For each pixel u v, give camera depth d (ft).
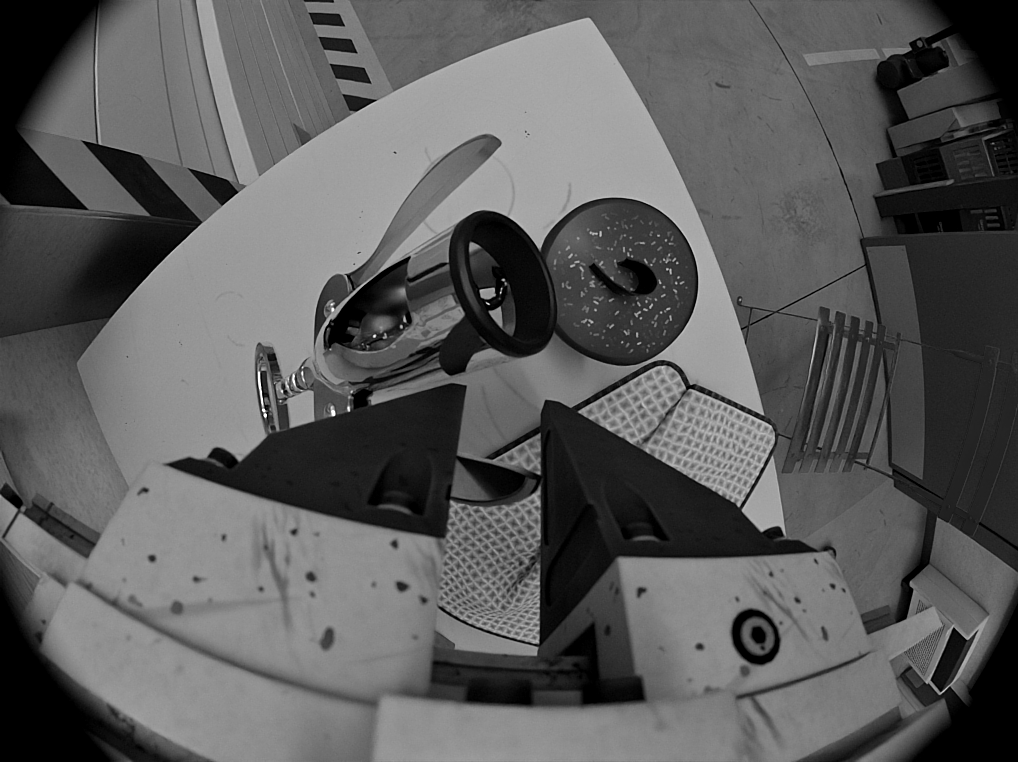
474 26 3.257
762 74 3.281
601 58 0.772
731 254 3.744
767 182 3.567
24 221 0.419
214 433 0.971
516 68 0.781
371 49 3.296
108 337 0.912
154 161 0.882
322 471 0.176
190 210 1.049
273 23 2.432
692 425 0.901
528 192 0.846
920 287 2.903
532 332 0.343
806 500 4.337
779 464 4.222
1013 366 1.403
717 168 3.560
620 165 0.830
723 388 0.934
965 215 2.367
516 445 0.954
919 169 2.758
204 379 0.938
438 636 1.079
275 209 0.848
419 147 0.824
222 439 0.974
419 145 0.823
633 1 3.146
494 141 0.343
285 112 2.264
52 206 0.478
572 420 0.323
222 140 1.645
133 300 0.889
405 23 3.232
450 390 0.332
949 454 2.938
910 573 4.743
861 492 4.339
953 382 2.728
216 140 1.586
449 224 0.862
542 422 0.357
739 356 0.917
